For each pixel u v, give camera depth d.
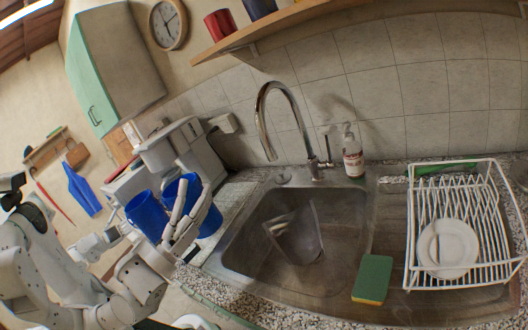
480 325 0.113
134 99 0.788
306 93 0.615
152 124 1.164
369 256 0.344
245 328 1.068
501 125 0.301
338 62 0.508
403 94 0.462
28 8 0.476
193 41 0.690
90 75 0.662
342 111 0.591
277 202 0.762
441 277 0.217
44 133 1.409
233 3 0.533
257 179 0.837
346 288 0.335
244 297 0.408
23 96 1.108
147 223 0.646
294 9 0.318
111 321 0.278
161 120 1.016
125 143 5.544
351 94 0.545
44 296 0.193
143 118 1.181
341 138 0.647
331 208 0.661
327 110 0.614
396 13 0.350
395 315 0.240
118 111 0.728
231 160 0.988
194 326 0.830
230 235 0.609
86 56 0.595
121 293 0.300
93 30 0.574
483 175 0.336
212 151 0.895
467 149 0.417
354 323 0.268
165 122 1.035
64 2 0.896
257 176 0.857
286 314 0.339
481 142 0.374
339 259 0.567
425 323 0.193
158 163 0.724
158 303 0.355
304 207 0.536
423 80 0.407
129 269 0.310
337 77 0.536
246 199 0.743
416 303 0.239
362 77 0.499
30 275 0.178
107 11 0.606
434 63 0.363
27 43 0.830
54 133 1.465
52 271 0.310
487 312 0.119
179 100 0.914
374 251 0.380
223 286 0.454
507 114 0.271
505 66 0.213
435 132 0.461
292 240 0.554
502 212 0.229
